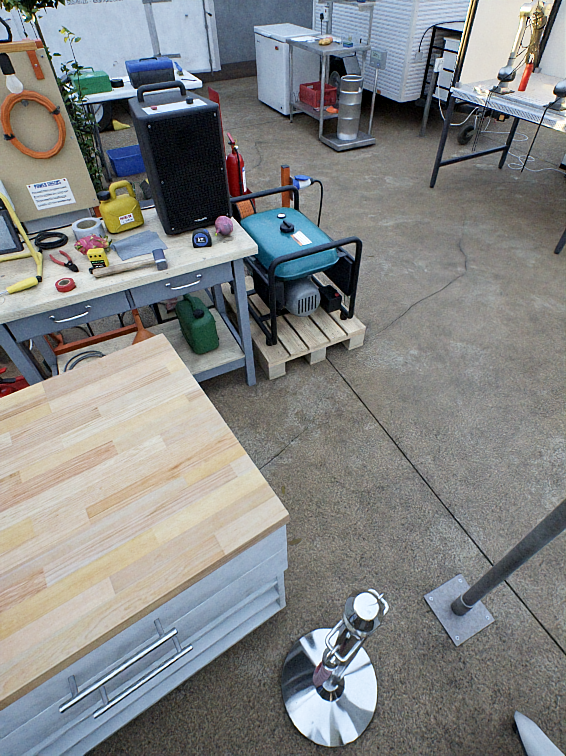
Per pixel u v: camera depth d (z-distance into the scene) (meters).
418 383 2.257
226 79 6.949
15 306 1.376
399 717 1.304
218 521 0.791
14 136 1.483
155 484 0.846
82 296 1.435
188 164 1.505
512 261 3.056
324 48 4.310
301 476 1.886
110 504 0.818
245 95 6.277
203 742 1.272
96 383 1.040
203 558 0.744
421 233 3.359
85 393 1.017
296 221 2.202
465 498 1.799
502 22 3.212
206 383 2.285
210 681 1.376
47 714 0.773
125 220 1.669
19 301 1.395
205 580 0.802
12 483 0.853
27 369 1.590
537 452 1.949
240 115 5.600
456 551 1.647
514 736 1.269
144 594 0.705
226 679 1.379
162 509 0.809
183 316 1.993
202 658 1.305
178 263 1.538
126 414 0.971
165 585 0.715
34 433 0.938
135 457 0.890
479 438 2.008
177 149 1.454
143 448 0.906
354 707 1.295
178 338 2.174
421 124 5.210
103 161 4.066
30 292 1.429
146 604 0.695
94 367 1.078
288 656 1.402
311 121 5.370
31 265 1.546
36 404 0.996
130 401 0.997
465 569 1.601
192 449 0.902
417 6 4.179
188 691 1.359
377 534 1.699
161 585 0.715
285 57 4.997
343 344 2.477
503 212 3.579
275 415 2.125
